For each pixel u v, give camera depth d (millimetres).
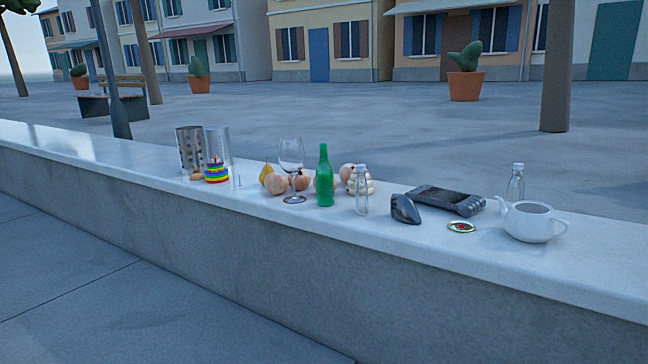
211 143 1741
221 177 1543
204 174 1618
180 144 1632
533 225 932
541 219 929
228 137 1783
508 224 978
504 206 1047
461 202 1141
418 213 1092
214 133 1727
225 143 1766
